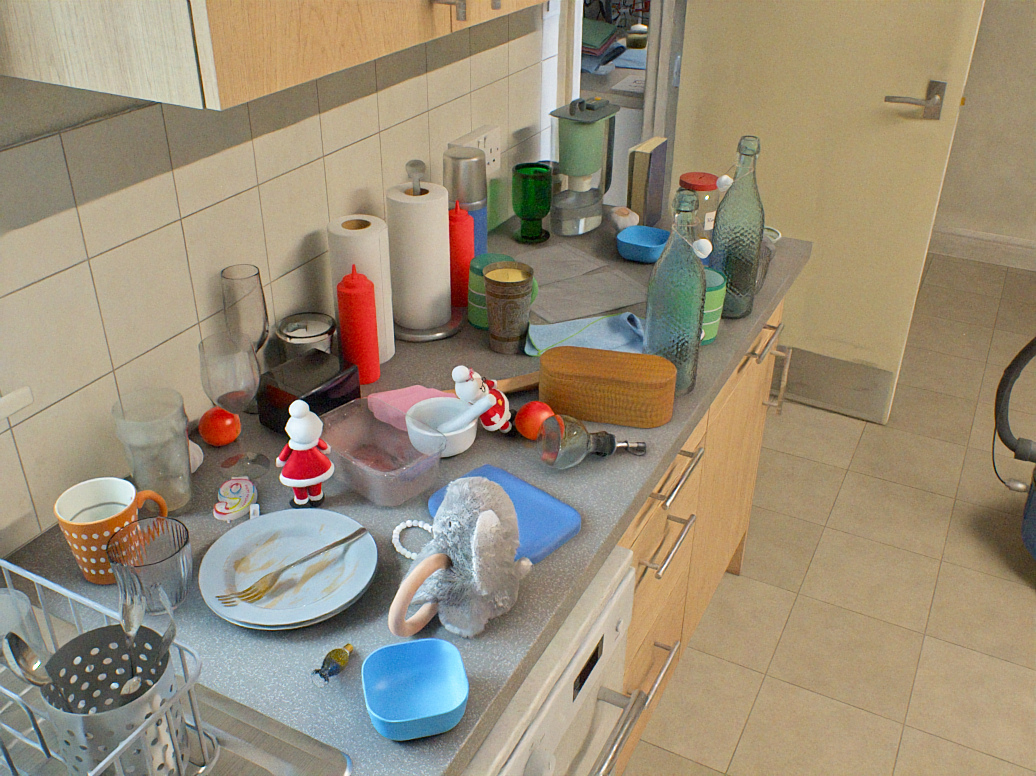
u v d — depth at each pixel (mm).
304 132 1476
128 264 1235
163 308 1306
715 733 2088
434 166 1829
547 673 1106
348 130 1571
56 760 933
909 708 2151
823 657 2278
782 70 2805
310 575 1133
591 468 1345
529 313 1754
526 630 1080
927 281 4099
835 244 2948
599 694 1287
